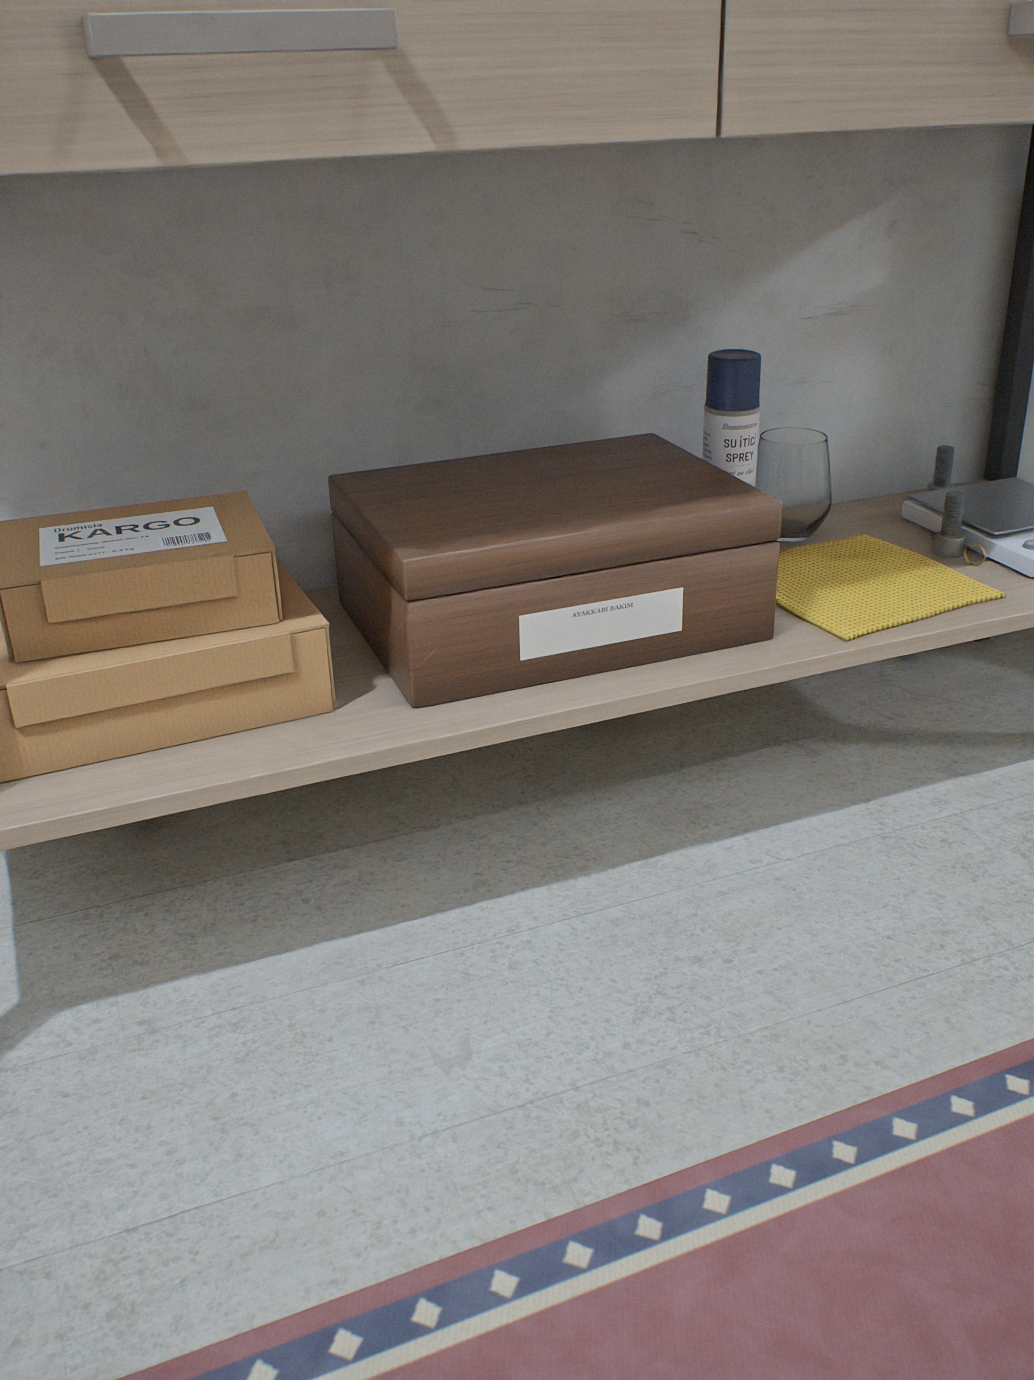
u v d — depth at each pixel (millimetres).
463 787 1343
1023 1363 734
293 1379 737
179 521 1044
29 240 1078
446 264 1221
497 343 1273
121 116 726
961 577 1262
